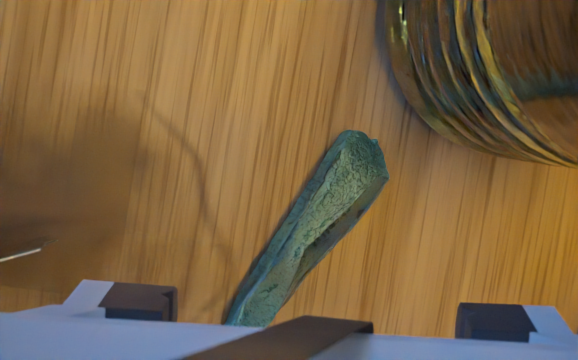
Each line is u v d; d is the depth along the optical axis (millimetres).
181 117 267
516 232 283
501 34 188
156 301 165
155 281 269
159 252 269
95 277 267
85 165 264
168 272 269
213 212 270
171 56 266
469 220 280
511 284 283
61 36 261
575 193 284
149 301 165
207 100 268
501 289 283
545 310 170
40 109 262
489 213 281
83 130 263
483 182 280
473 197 280
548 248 284
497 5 187
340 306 277
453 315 282
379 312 278
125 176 265
